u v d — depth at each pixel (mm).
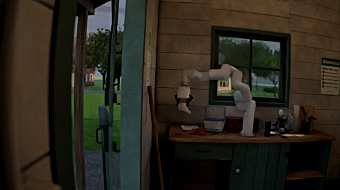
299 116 2440
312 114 2441
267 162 2190
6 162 189
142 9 1341
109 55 1731
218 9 2618
